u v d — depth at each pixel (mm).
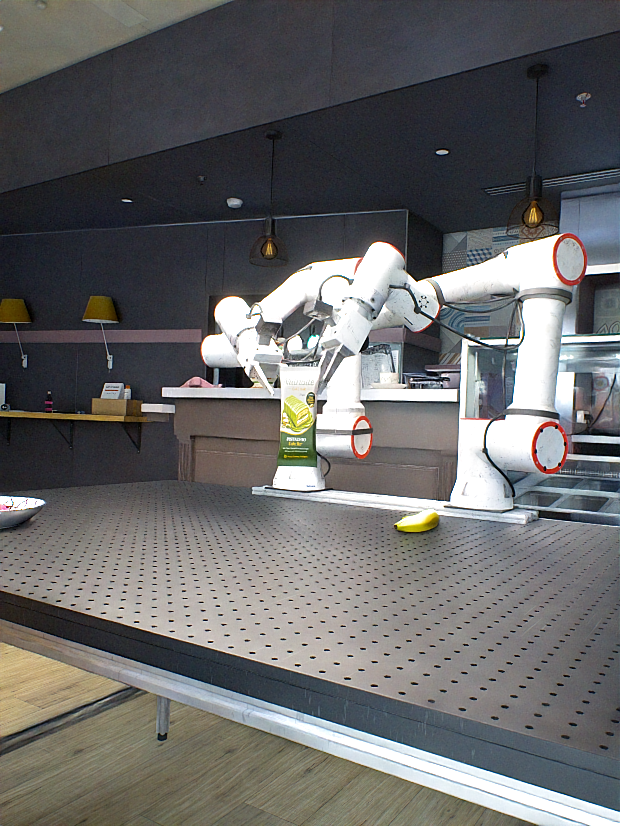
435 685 567
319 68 3295
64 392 5714
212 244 5306
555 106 3195
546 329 1514
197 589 852
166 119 3863
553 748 471
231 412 3122
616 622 775
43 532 1211
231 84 3602
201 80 3723
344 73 3215
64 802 1868
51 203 4980
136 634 690
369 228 4907
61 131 4389
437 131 3515
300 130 3566
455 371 5224
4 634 824
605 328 4719
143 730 2311
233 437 3112
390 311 1403
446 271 5361
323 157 3919
